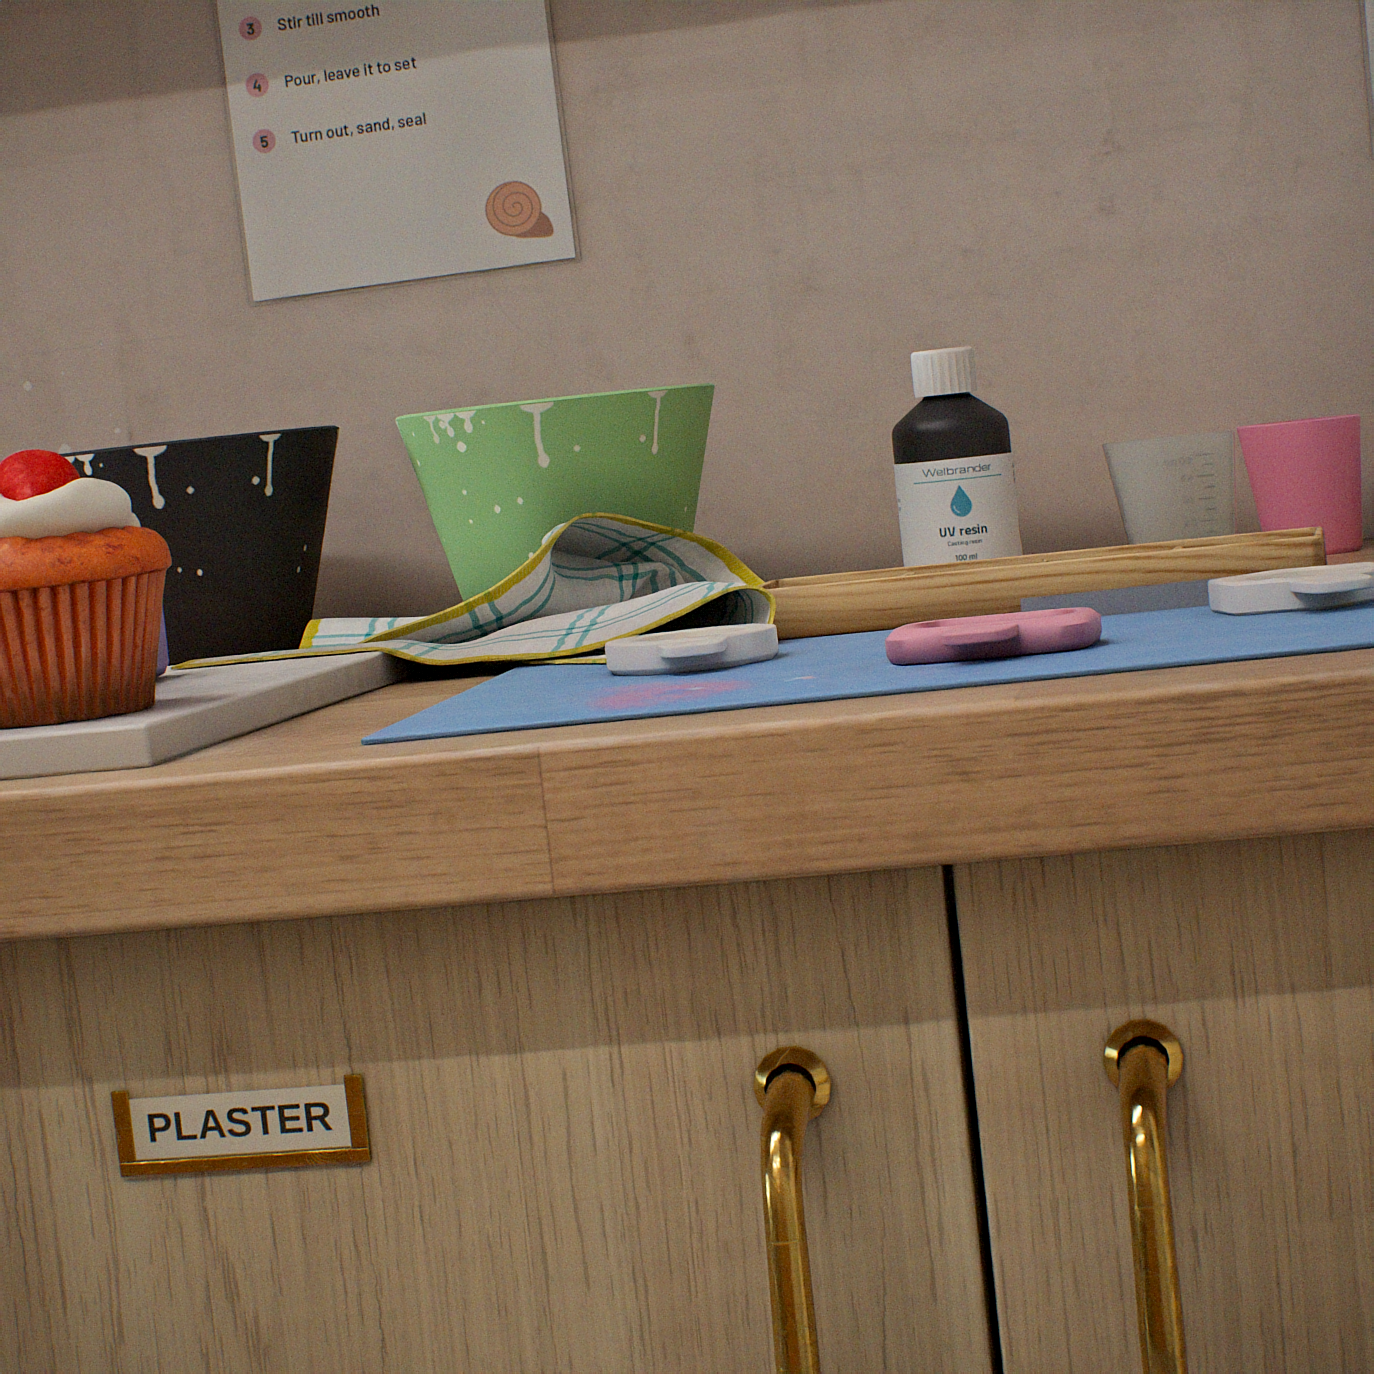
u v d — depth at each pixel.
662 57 1.470
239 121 1.502
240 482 1.330
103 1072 0.927
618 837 0.858
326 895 0.872
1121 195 1.442
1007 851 0.842
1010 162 1.448
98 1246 0.930
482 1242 0.912
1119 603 1.085
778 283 1.468
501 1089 0.909
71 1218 0.931
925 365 1.349
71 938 0.926
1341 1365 0.876
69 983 0.927
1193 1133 0.879
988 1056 0.886
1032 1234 0.887
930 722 0.843
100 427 1.523
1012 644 0.949
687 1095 0.900
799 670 0.988
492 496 1.288
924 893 0.887
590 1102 0.905
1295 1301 0.877
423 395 1.497
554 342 1.486
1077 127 1.443
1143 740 0.835
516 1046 0.907
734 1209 0.900
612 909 0.901
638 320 1.479
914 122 1.454
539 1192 0.909
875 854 0.848
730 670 1.019
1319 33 1.424
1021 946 0.883
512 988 0.906
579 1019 0.904
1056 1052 0.883
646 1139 0.903
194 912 0.878
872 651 1.035
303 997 0.916
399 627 1.198
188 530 1.329
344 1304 0.920
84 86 1.514
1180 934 0.876
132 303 1.517
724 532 1.479
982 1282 0.891
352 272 1.497
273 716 1.022
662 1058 0.901
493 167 1.484
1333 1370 0.876
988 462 1.340
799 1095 0.878
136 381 1.518
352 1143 0.915
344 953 0.914
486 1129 0.910
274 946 0.917
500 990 0.907
